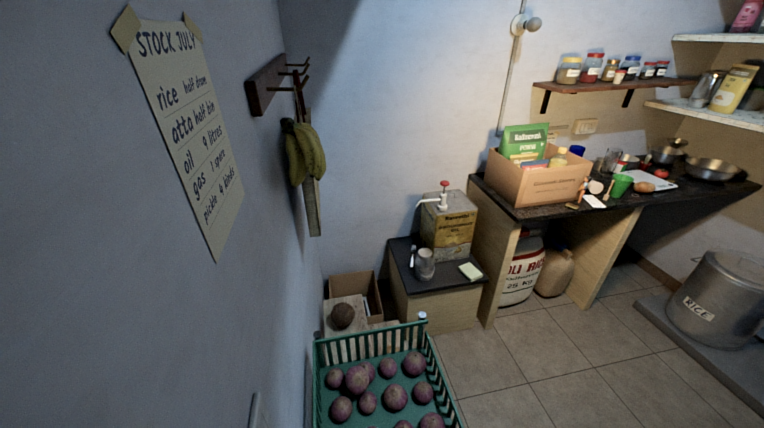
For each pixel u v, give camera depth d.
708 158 1.661
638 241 2.217
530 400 1.452
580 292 1.893
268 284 0.492
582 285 1.871
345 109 1.413
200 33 0.318
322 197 1.633
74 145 0.144
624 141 1.848
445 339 1.745
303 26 1.209
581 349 1.674
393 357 0.849
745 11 1.422
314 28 1.220
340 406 0.704
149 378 0.177
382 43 1.298
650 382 1.513
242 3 0.547
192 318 0.235
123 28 0.189
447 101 1.491
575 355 1.644
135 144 0.190
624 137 1.831
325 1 1.180
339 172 1.575
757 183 1.559
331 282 1.923
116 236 0.164
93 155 0.155
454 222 1.543
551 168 1.316
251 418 0.329
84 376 0.134
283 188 0.769
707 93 1.594
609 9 1.414
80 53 0.154
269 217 0.560
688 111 1.518
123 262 0.167
